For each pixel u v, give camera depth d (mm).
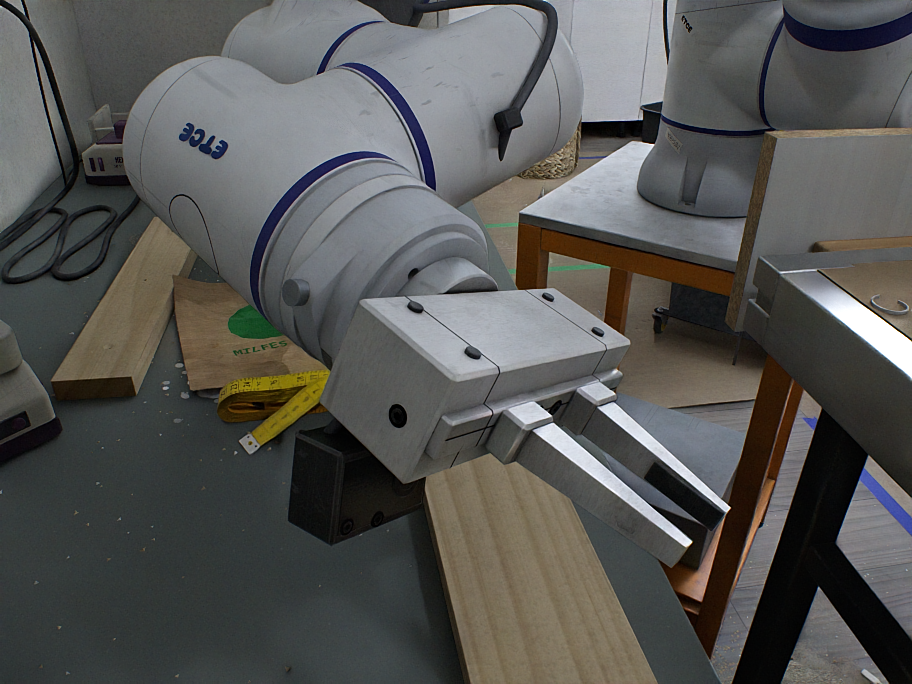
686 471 287
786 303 505
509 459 263
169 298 699
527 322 307
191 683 368
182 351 641
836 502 583
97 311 671
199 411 570
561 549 423
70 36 1174
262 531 460
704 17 907
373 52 421
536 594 395
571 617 382
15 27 966
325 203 308
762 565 1417
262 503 482
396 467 253
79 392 579
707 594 1121
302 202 314
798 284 494
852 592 560
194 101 358
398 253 296
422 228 300
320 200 309
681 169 997
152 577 427
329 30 460
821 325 468
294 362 627
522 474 480
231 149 336
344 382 265
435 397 240
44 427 527
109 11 1202
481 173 415
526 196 3241
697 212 997
